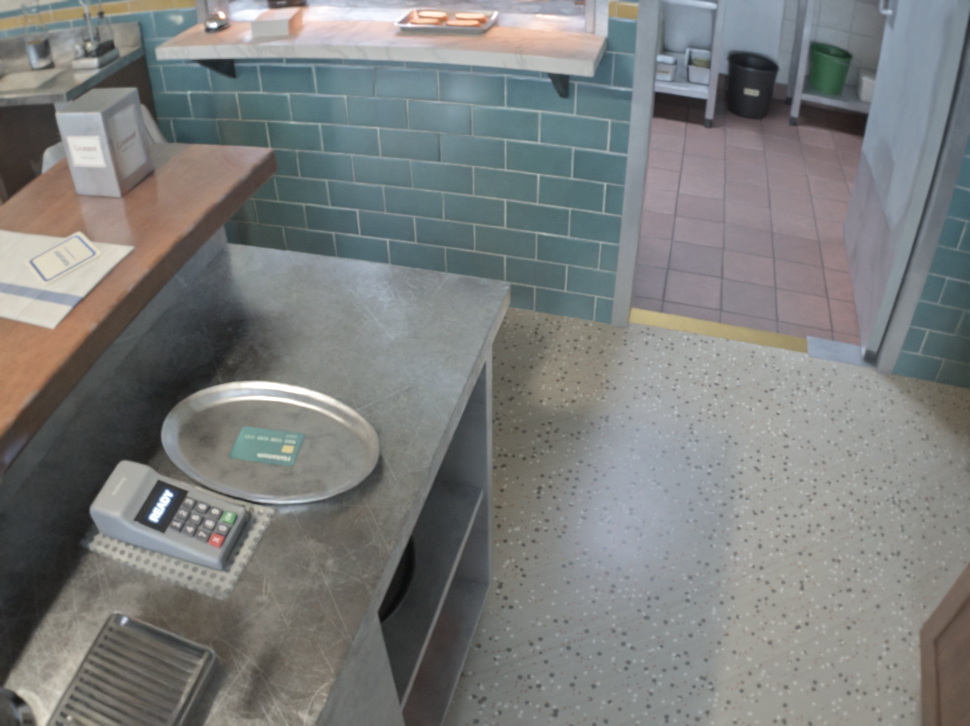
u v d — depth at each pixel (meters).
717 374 2.356
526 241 2.440
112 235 0.969
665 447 2.129
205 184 1.066
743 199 3.219
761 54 4.044
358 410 0.967
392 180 2.431
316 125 2.373
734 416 2.214
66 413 0.937
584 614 1.731
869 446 2.098
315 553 0.800
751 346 2.457
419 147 2.328
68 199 1.063
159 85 2.420
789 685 1.546
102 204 1.041
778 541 1.862
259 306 1.138
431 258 2.585
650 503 1.979
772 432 2.159
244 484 0.871
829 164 3.532
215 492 0.860
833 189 3.325
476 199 2.393
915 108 2.010
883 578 1.744
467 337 1.074
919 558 1.778
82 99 1.013
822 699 1.508
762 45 4.008
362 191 2.488
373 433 0.915
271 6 2.258
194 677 0.655
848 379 2.325
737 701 1.529
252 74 2.307
